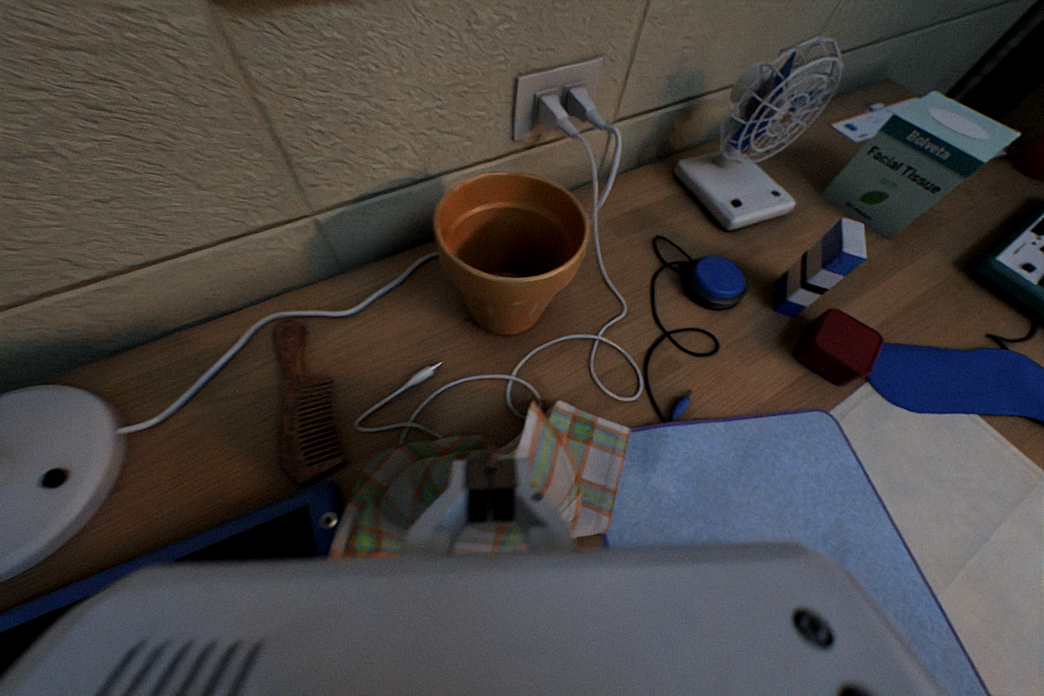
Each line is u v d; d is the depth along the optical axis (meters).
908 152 0.501
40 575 0.302
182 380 0.388
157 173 0.311
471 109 0.407
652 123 0.571
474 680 0.080
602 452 0.377
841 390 0.432
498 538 0.244
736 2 0.476
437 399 0.396
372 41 0.316
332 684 0.079
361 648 0.085
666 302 0.478
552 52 0.404
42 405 0.348
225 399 0.381
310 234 0.424
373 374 0.405
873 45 0.718
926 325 0.487
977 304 0.511
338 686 0.079
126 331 0.402
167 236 0.351
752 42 0.546
